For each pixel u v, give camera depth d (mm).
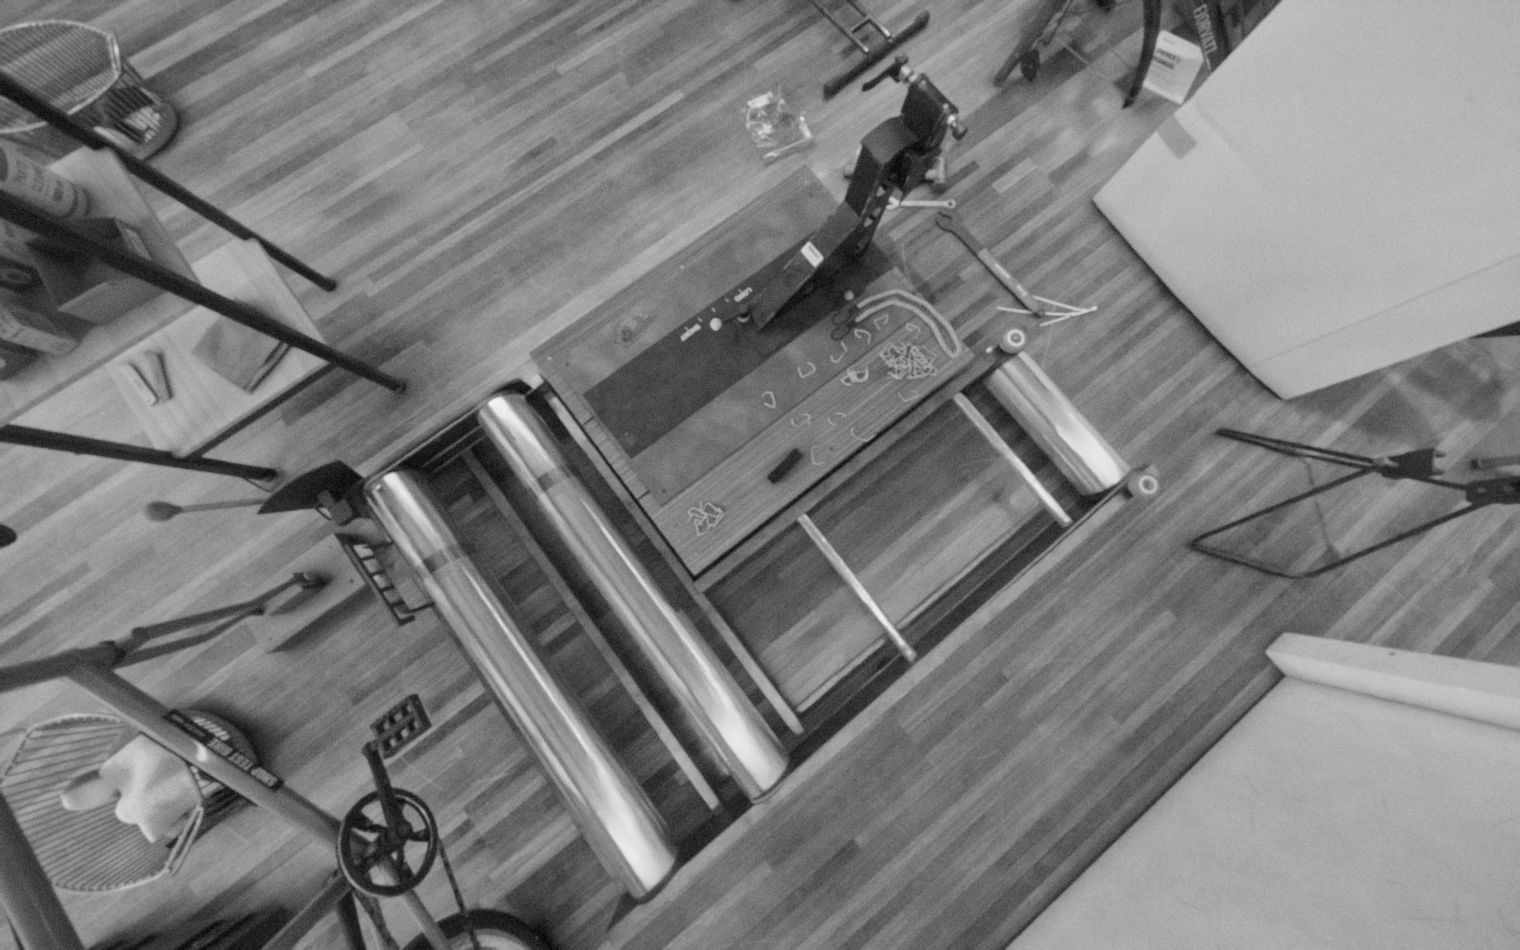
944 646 951
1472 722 802
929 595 1108
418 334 1183
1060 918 975
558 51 1317
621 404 977
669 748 991
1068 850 1030
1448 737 807
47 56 1163
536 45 1319
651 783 1035
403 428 1145
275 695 1048
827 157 1282
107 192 770
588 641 1078
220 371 950
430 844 872
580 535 935
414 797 904
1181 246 1157
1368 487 1168
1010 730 1066
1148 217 1183
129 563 1085
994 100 1320
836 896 1008
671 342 1000
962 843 1028
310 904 706
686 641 920
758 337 1001
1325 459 1118
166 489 1112
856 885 1012
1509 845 663
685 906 1000
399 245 1219
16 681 600
